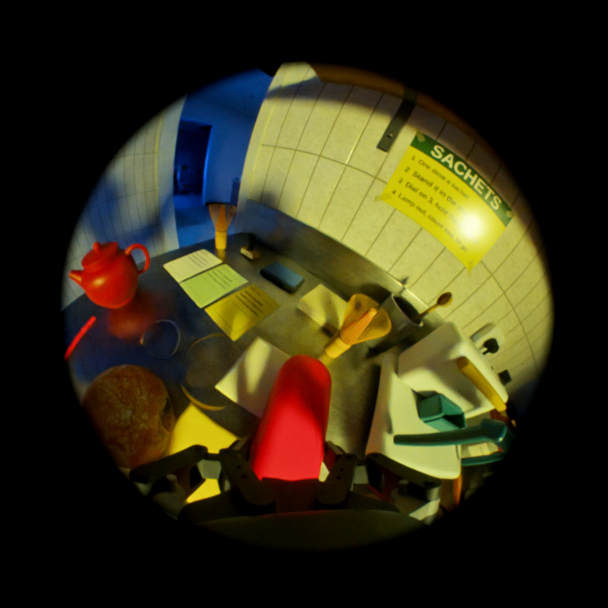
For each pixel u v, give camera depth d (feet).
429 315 0.907
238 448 0.231
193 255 0.819
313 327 0.810
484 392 0.314
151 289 0.533
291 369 0.436
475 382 0.326
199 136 9.376
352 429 0.489
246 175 0.971
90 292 0.218
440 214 0.591
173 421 0.273
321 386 0.427
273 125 0.637
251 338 0.622
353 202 0.821
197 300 0.621
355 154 0.620
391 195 0.683
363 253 0.992
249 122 6.034
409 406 0.517
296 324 0.779
